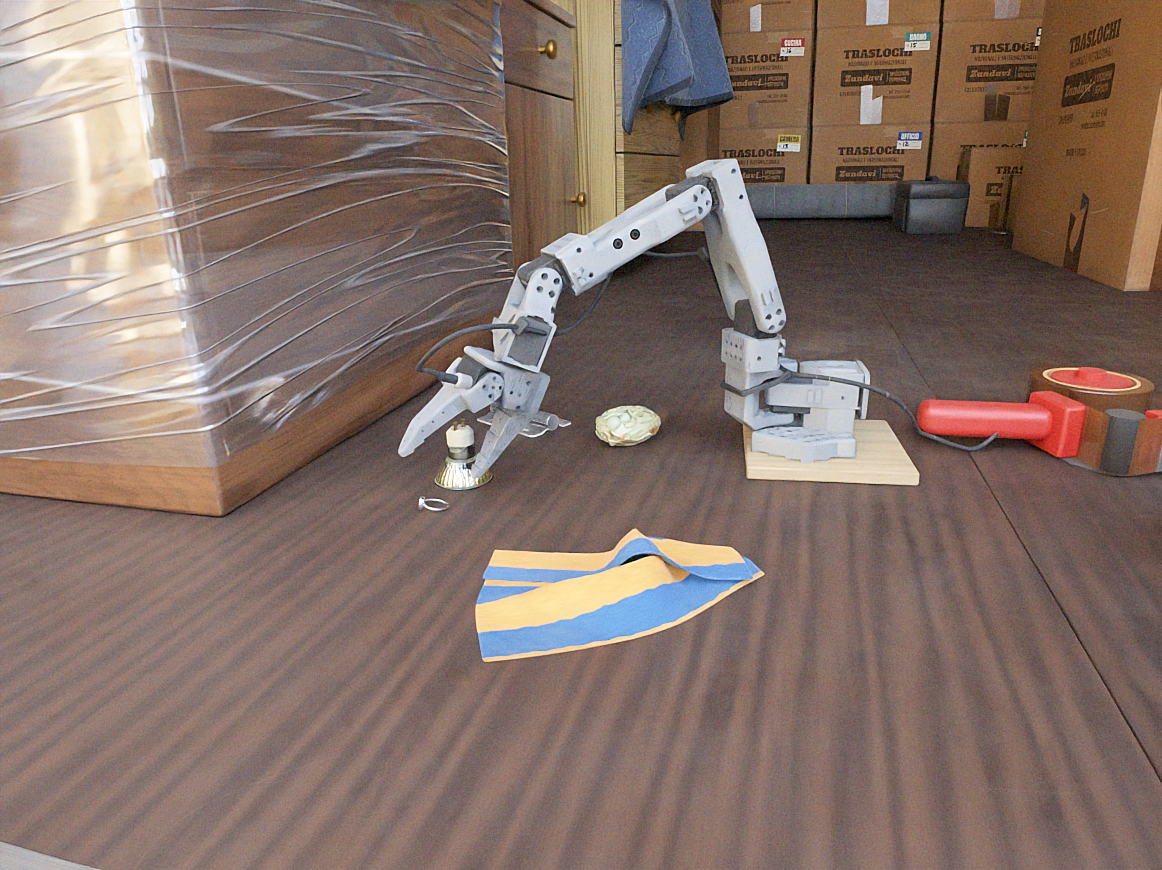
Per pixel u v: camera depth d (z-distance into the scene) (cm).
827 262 201.9
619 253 56.8
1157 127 139.9
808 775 33.0
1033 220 205.2
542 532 56.0
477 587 48.8
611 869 28.8
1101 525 54.5
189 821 31.3
